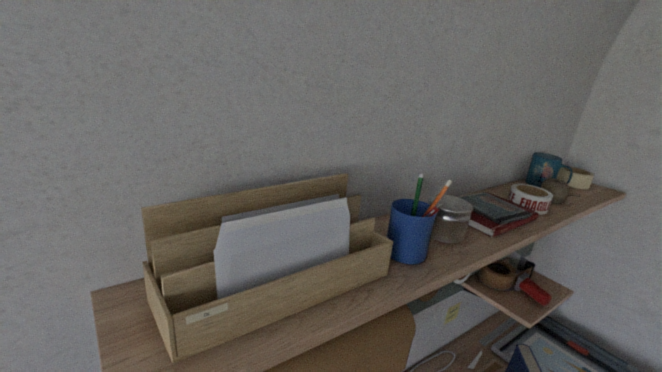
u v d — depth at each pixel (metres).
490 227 0.791
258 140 0.591
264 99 0.571
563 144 1.330
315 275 0.510
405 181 0.857
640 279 1.284
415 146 0.830
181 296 0.440
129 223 0.520
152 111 0.484
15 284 0.466
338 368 0.685
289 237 0.505
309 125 0.638
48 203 0.451
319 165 0.685
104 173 0.477
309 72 0.600
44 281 0.482
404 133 0.792
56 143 0.433
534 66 1.008
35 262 0.468
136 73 0.456
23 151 0.419
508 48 0.903
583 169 1.227
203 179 0.561
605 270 1.354
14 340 0.492
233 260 0.461
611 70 1.251
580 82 1.222
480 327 1.463
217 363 0.424
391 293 0.576
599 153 1.309
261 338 0.466
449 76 0.809
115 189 0.492
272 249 0.492
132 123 0.475
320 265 0.514
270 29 0.535
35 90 0.405
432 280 0.619
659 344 1.298
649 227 1.240
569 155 1.392
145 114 0.480
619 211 1.290
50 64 0.404
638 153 1.228
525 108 1.063
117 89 0.450
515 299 1.089
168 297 0.430
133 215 0.520
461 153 0.950
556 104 1.176
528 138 1.143
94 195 0.479
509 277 1.104
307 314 0.515
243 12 0.504
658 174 1.204
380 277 0.611
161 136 0.502
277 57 0.558
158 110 0.488
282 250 0.503
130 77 0.454
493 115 0.973
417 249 0.647
